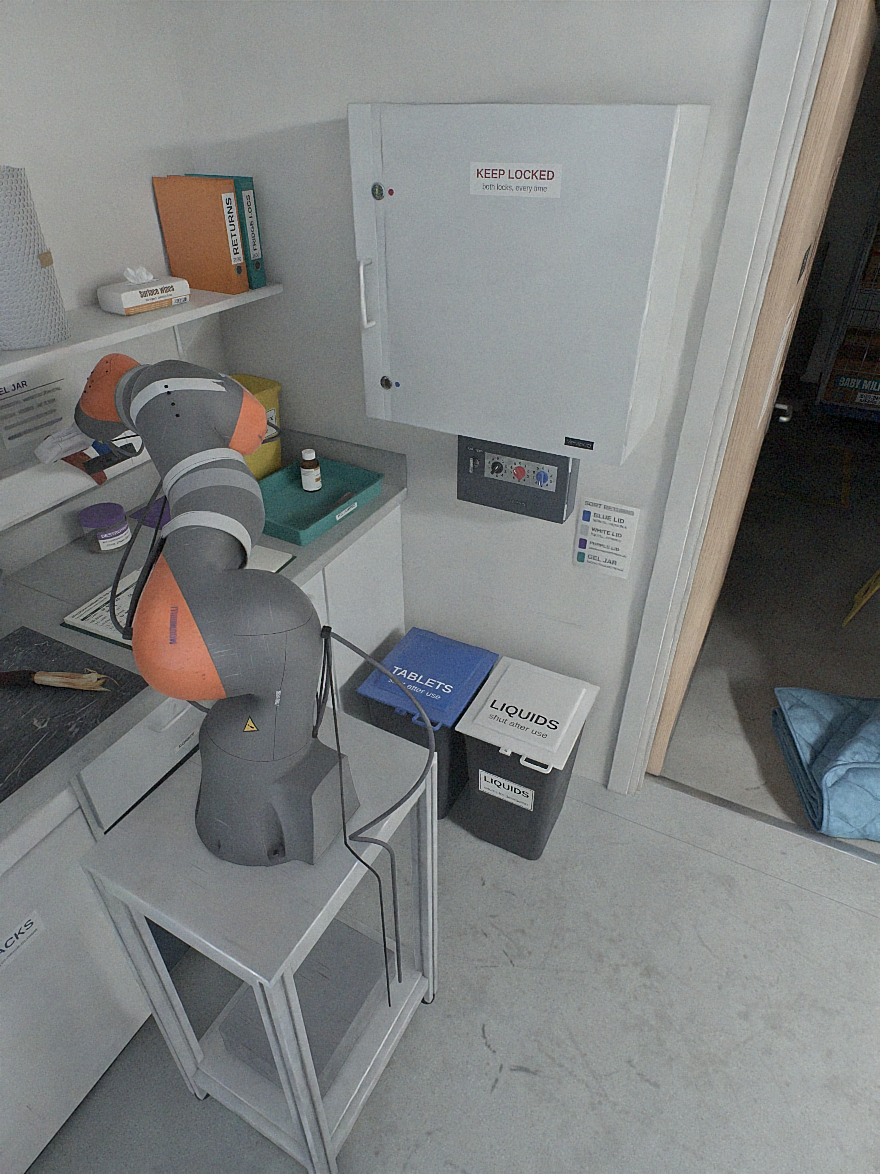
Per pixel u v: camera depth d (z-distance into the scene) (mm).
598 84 1330
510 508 1798
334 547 1755
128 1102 1548
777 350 1707
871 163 4552
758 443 2214
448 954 1822
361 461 2035
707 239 1376
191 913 999
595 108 1103
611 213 1168
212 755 1004
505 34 1358
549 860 2051
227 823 1043
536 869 2027
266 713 972
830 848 2090
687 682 2311
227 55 1631
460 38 1396
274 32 1556
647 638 1897
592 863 2044
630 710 2052
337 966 1550
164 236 1771
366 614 2063
